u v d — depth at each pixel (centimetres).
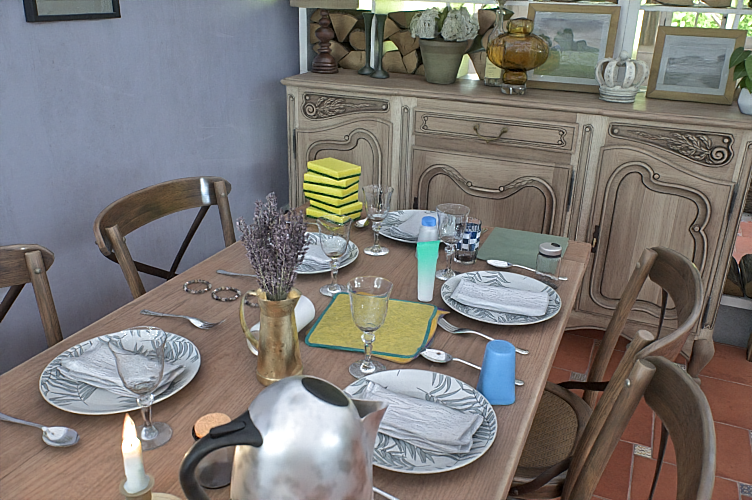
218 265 165.4
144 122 239.6
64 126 207.5
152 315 140.0
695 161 227.8
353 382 114.7
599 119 236.0
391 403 109.0
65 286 219.0
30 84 193.8
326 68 295.6
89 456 98.9
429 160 266.2
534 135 246.1
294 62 328.5
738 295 280.3
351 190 193.8
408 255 174.8
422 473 94.3
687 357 252.3
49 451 99.7
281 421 70.5
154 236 255.2
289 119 287.6
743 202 226.2
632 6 258.2
